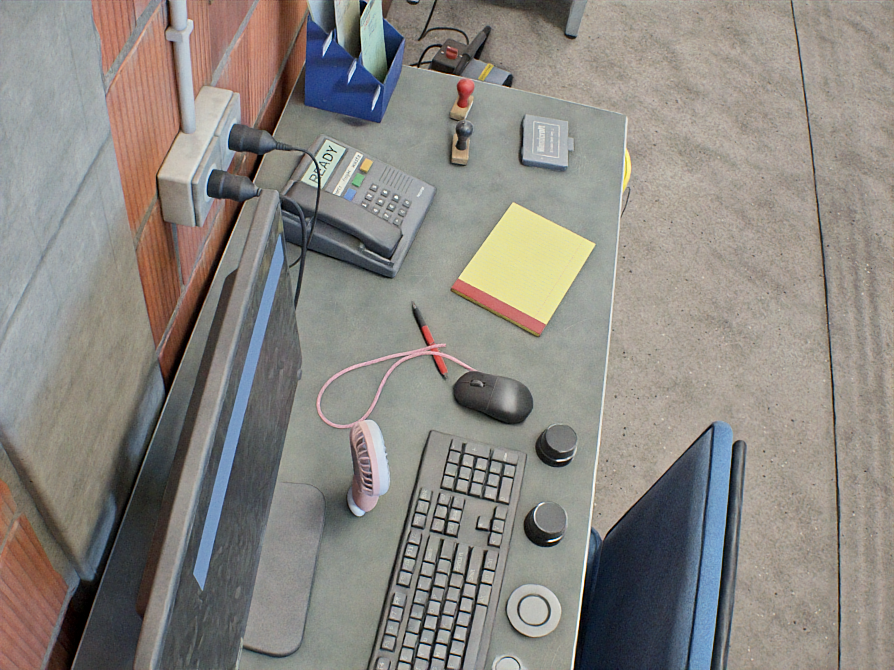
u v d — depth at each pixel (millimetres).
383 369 1366
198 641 834
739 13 3253
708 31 3160
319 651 1132
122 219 999
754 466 2221
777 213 2703
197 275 1444
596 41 3038
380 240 1415
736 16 3239
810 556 2103
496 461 1287
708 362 2374
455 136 1618
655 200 2664
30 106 719
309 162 1490
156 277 1238
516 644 1166
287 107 1637
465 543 1221
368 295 1435
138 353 1161
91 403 1024
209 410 838
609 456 2192
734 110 2937
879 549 2131
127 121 998
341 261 1464
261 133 1229
